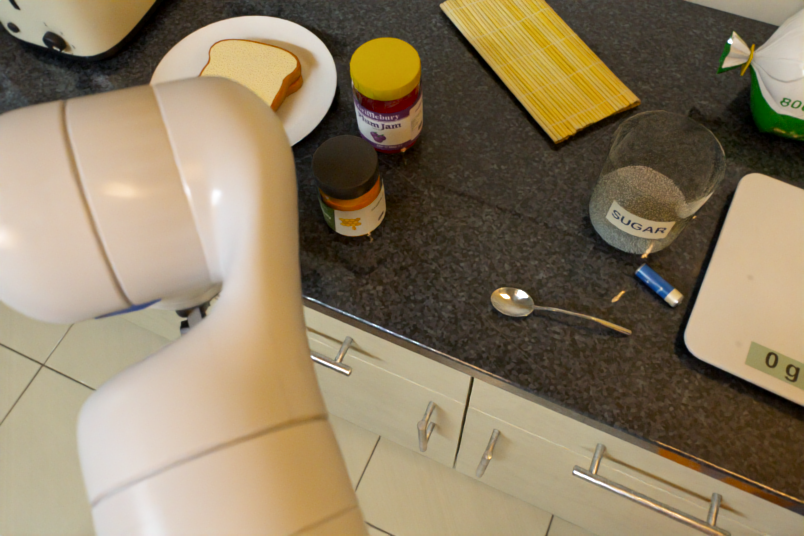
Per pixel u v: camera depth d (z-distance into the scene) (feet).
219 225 0.629
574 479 2.945
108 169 0.589
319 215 2.147
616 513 3.197
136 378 0.538
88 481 0.543
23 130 0.589
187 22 2.570
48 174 0.574
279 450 0.535
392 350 2.392
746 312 1.893
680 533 2.971
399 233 2.109
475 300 1.994
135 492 0.505
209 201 0.621
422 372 2.477
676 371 1.877
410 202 2.162
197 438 0.513
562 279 2.020
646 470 2.324
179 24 2.566
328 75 2.375
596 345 1.919
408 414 3.286
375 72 1.966
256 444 0.527
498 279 2.025
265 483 0.516
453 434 3.236
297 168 2.236
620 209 1.861
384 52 2.003
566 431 2.331
